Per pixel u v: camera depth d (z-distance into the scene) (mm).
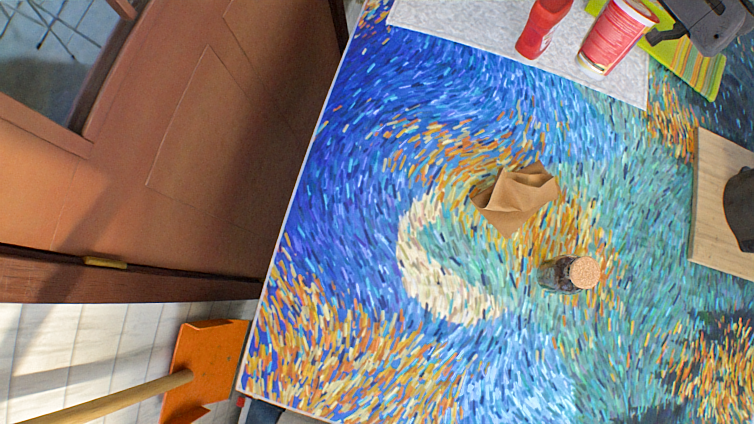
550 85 679
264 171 1024
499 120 665
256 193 1012
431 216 634
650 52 678
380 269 619
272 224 1201
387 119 667
